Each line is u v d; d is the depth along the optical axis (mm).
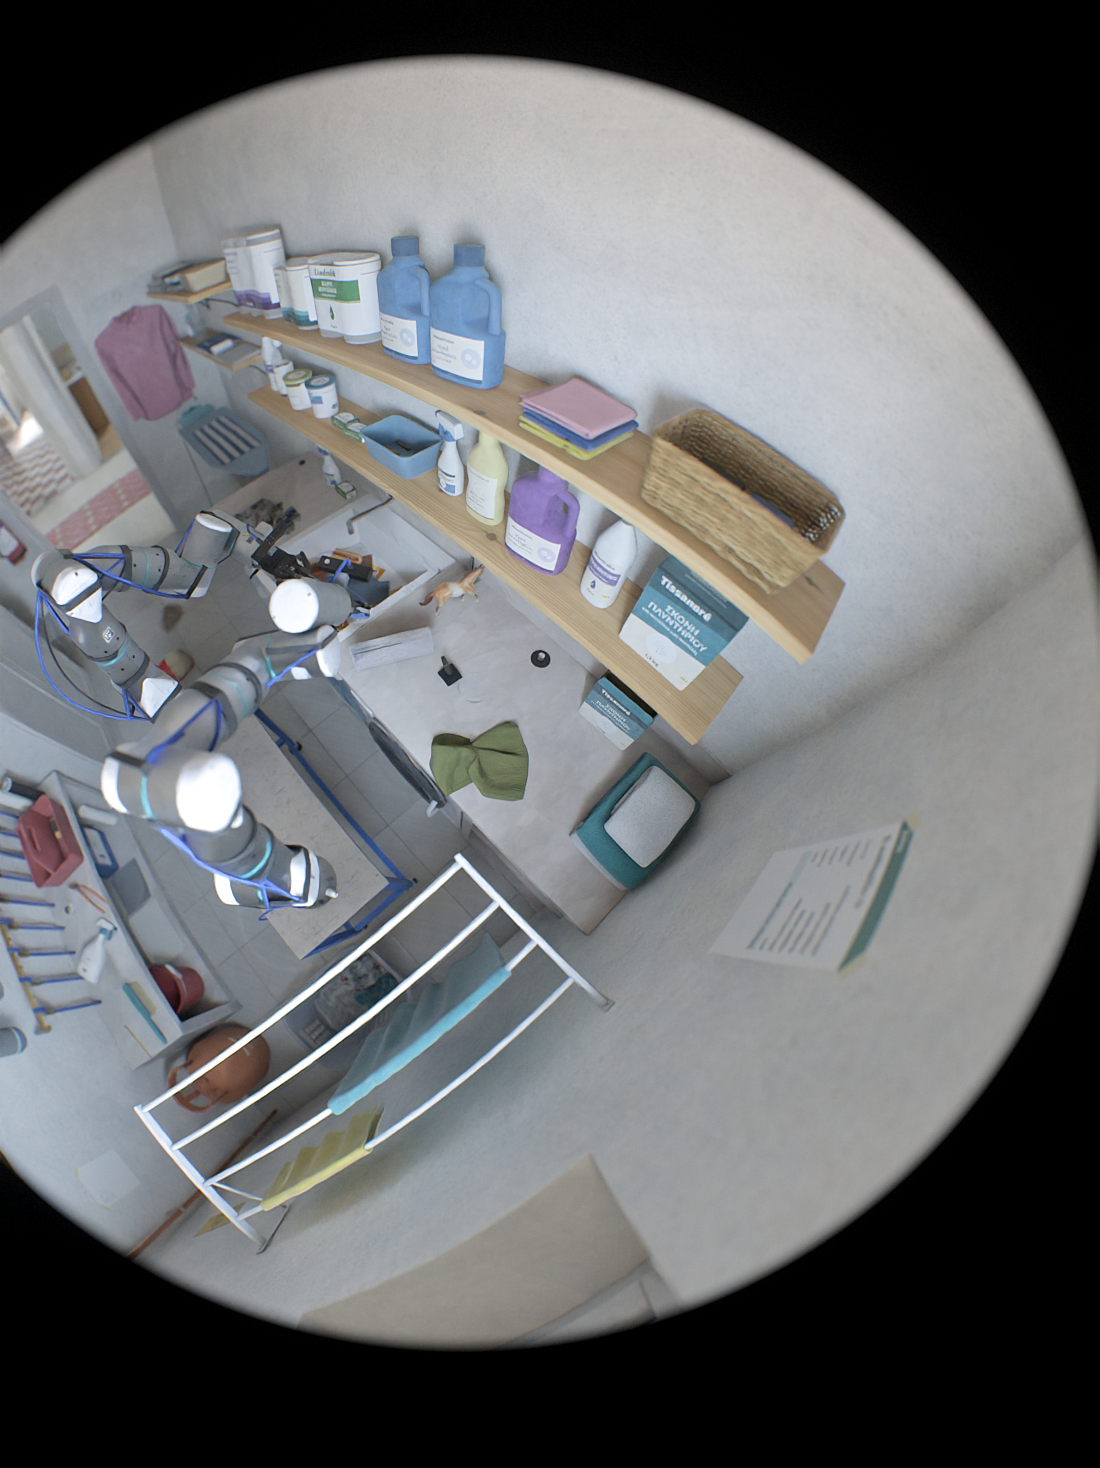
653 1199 210
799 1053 249
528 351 741
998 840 198
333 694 2330
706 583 701
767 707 884
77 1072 806
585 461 644
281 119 455
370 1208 429
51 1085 671
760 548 490
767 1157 176
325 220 740
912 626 493
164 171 808
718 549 555
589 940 1022
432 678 1368
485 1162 424
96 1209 412
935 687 437
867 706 630
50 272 916
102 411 3677
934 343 225
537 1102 504
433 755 1215
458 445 1132
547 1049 651
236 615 2552
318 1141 888
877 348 296
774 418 493
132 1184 592
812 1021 269
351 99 363
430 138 415
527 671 1383
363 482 1711
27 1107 528
